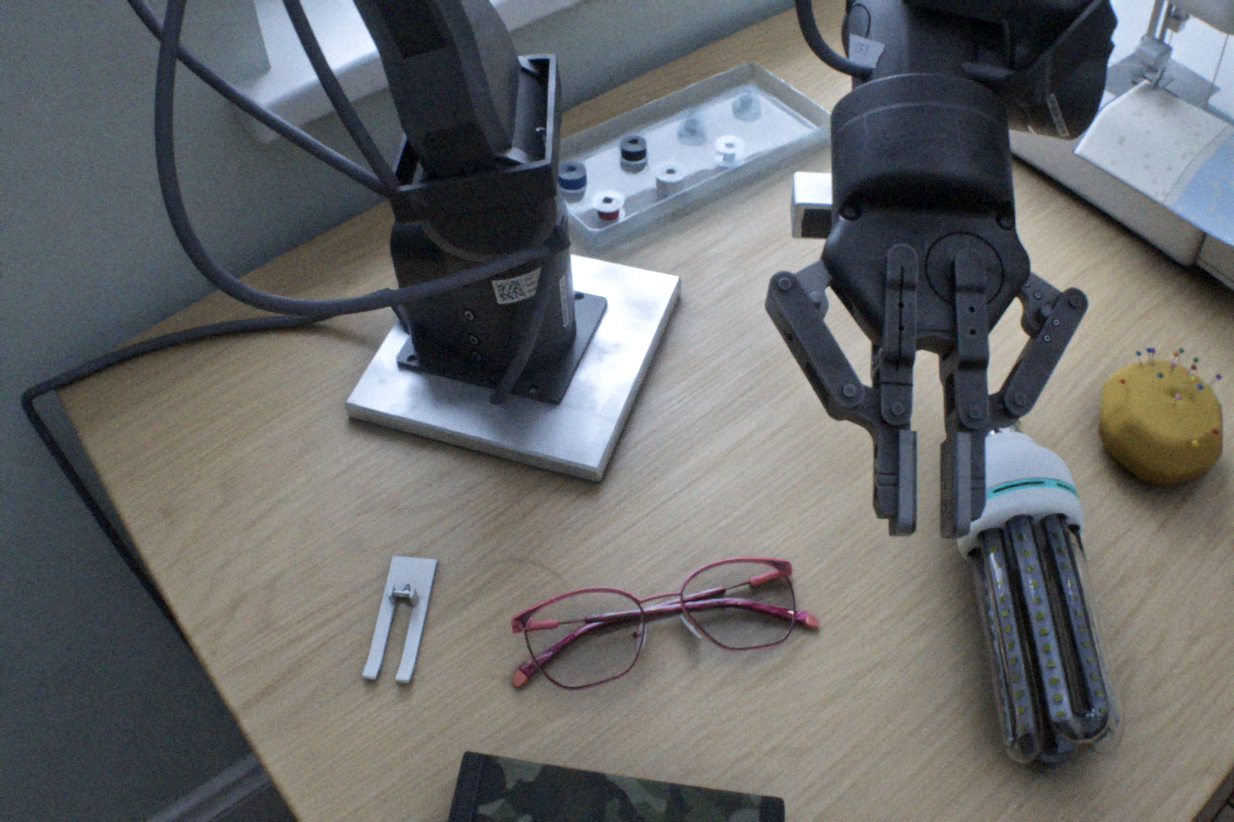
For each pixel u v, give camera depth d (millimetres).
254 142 624
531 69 488
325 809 432
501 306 519
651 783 409
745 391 566
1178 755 421
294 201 671
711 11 806
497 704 460
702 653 471
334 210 698
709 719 451
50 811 879
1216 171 551
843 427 548
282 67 598
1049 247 629
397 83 423
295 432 564
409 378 567
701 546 507
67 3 490
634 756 442
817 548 503
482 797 404
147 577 791
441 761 444
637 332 580
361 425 564
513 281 507
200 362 600
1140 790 413
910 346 388
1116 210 626
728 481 530
